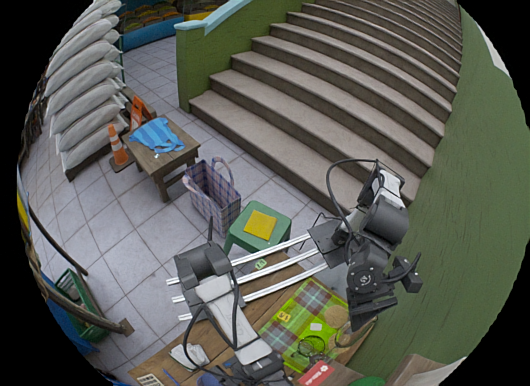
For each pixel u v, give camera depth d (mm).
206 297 340
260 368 322
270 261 875
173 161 1571
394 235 358
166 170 1575
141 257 1458
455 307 339
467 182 729
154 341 1075
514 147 325
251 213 1344
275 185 2095
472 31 1019
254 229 1272
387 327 627
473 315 232
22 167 1454
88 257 1308
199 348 593
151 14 4227
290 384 351
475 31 833
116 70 1909
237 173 2120
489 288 235
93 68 1262
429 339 339
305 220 1904
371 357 529
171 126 1787
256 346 338
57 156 1854
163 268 1448
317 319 741
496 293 186
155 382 435
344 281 1205
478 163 671
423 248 861
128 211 1673
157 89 2953
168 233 1632
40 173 1607
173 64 3612
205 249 416
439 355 236
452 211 761
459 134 1186
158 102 2724
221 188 1654
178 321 1226
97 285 1193
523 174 234
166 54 3996
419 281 339
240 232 1254
